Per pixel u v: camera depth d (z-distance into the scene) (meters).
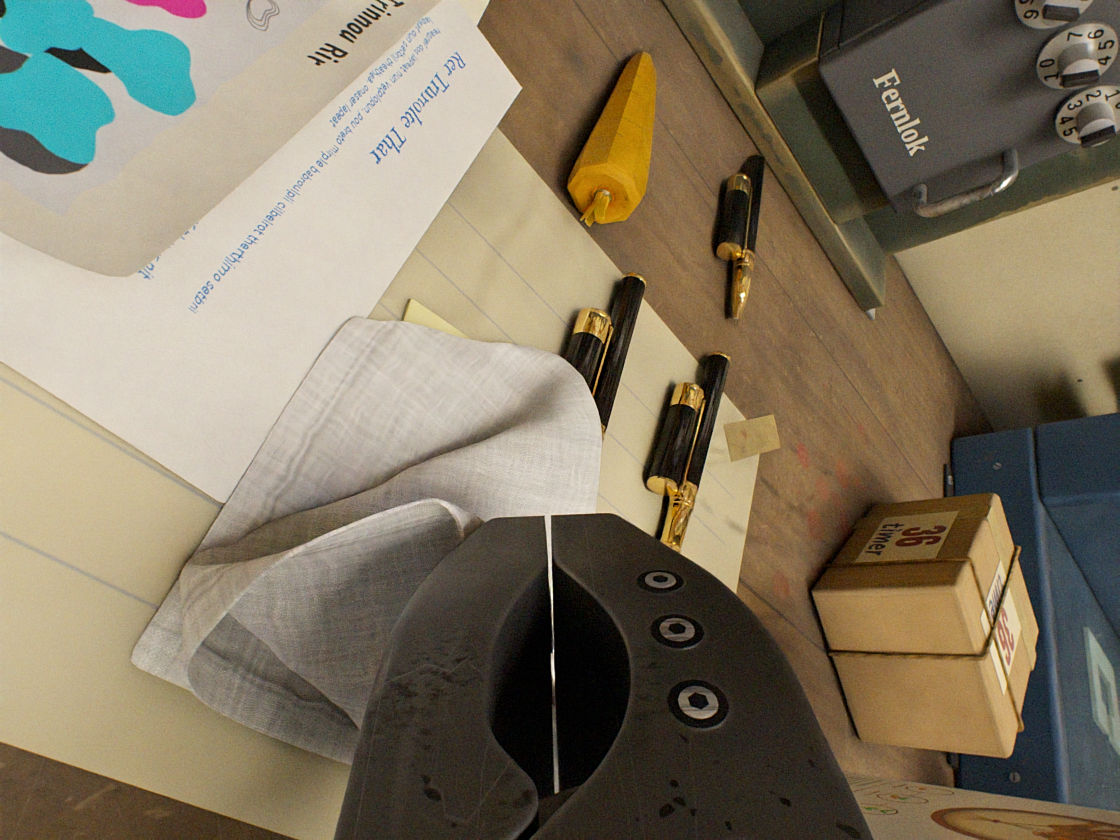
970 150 0.423
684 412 0.327
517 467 0.218
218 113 0.194
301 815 0.184
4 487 0.152
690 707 0.097
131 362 0.173
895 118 0.420
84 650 0.157
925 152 0.432
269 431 0.195
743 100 0.450
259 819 0.176
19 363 0.157
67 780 0.151
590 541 0.144
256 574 0.142
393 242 0.238
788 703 0.098
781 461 0.419
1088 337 0.690
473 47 0.285
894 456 0.563
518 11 0.314
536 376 0.253
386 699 0.100
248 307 0.197
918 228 0.556
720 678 0.102
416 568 0.170
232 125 0.193
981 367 0.760
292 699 0.185
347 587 0.167
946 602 0.362
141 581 0.167
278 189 0.210
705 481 0.354
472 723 0.096
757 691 0.100
